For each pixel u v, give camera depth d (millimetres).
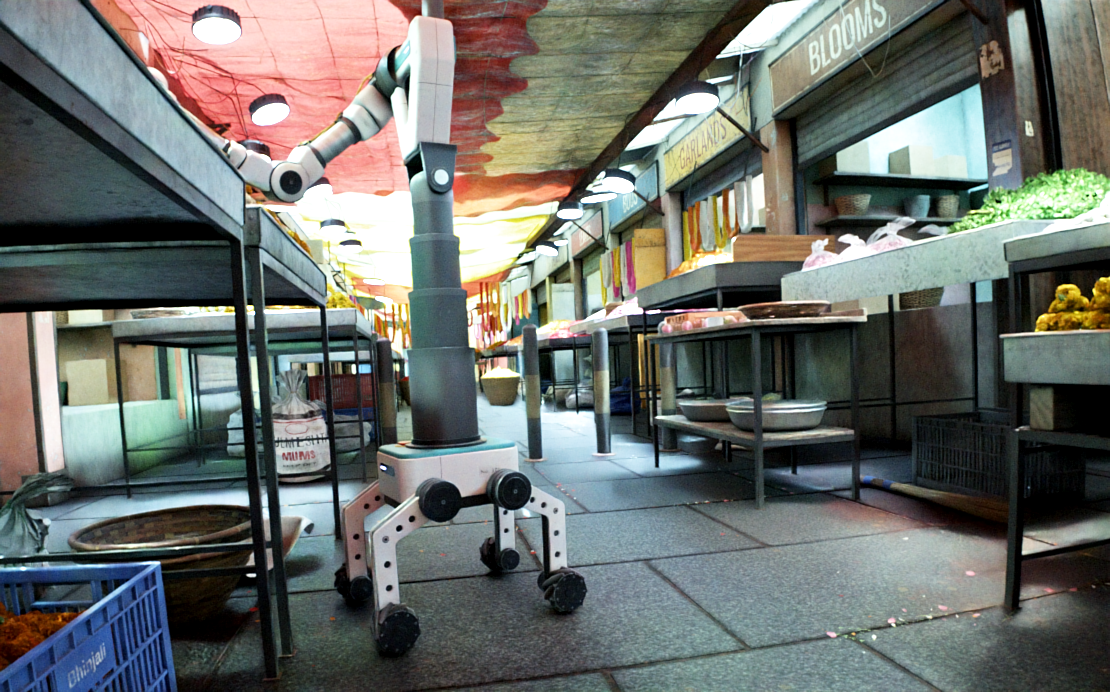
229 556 1518
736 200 5382
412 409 1551
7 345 3078
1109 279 1190
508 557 1791
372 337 4644
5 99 577
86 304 2139
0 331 3068
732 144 5702
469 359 1539
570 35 4105
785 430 2518
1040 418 1259
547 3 3521
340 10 3551
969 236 1923
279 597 1346
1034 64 2881
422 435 1526
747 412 2550
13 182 840
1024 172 2899
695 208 6051
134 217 1093
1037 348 1231
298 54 4035
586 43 4252
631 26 4018
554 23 3895
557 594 1503
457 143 6040
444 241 1508
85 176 844
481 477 1510
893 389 3799
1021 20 2860
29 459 3125
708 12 3982
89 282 1692
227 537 1512
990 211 2063
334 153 1624
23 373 3097
